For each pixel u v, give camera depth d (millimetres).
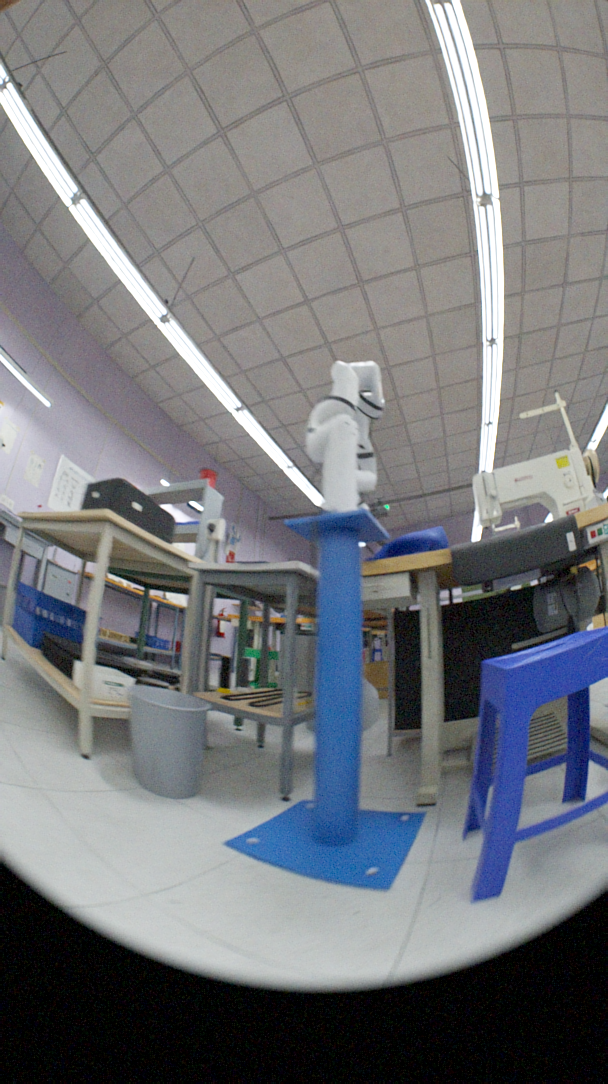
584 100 1400
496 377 2947
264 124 2066
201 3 1193
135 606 3547
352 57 1636
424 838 367
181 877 184
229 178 2411
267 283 3265
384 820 477
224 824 431
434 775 613
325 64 1690
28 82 1153
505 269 2943
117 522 944
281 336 3810
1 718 375
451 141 2076
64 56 1146
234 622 3080
